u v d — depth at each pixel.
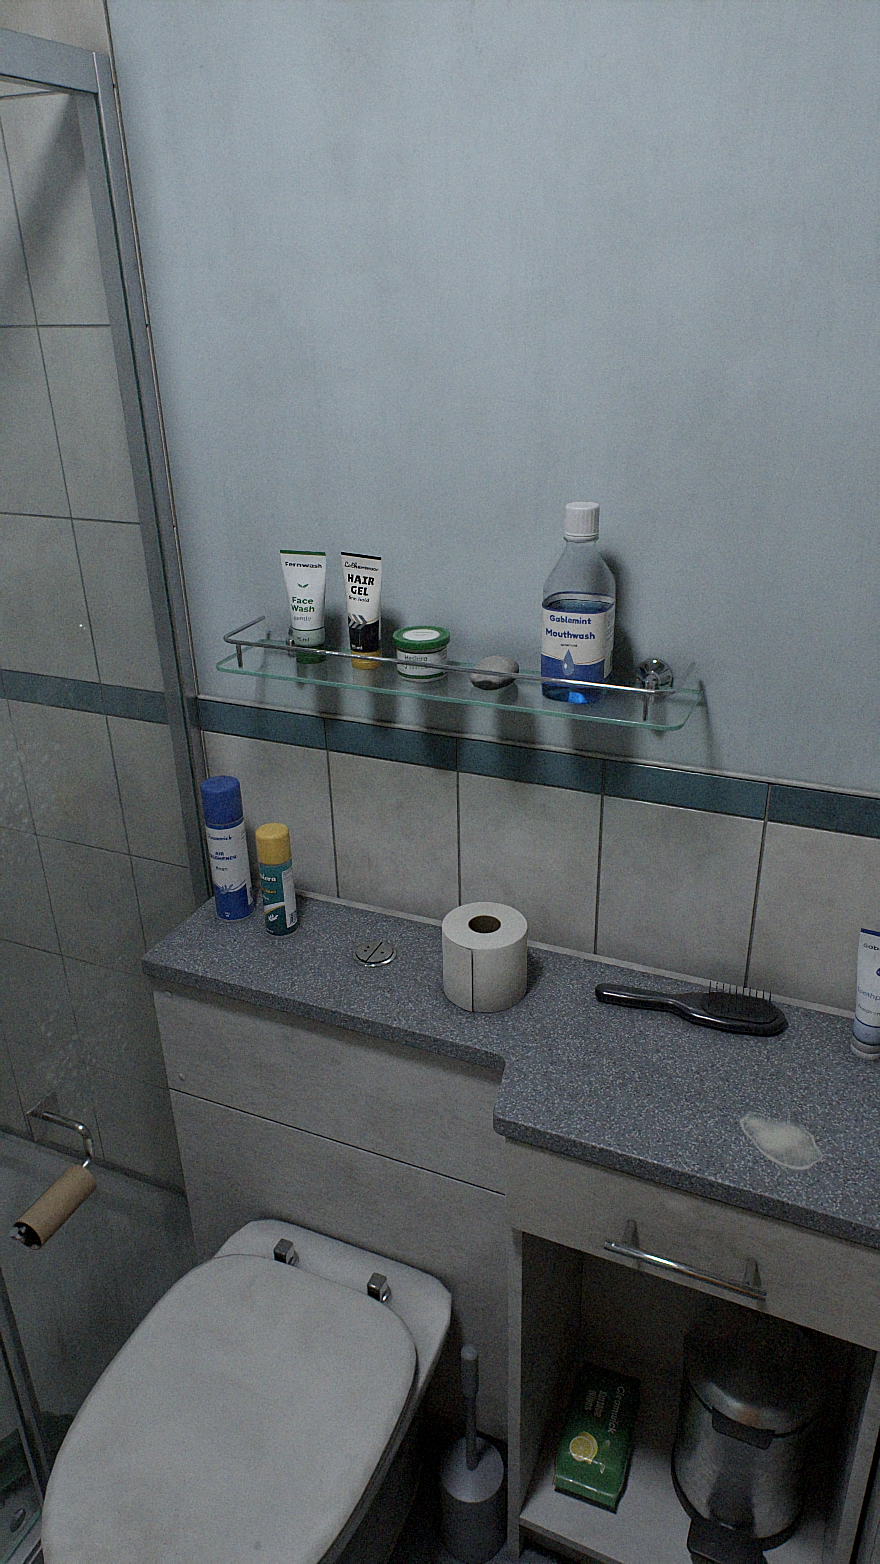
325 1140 1.495
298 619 1.323
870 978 1.215
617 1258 1.199
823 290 1.026
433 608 1.336
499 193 1.109
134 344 1.323
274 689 1.491
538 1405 1.522
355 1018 1.352
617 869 1.376
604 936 1.427
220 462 1.377
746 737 1.238
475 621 1.320
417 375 1.223
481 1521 1.513
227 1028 1.484
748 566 1.158
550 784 1.365
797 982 1.336
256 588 1.434
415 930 1.521
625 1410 1.596
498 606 1.299
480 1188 1.406
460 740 1.394
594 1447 1.546
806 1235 1.076
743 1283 1.089
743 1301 1.147
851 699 1.171
